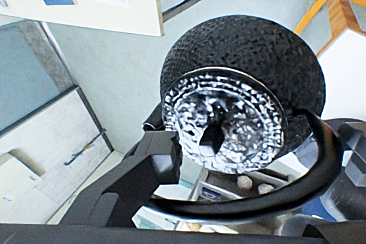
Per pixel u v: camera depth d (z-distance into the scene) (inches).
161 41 60.01
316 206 67.52
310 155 20.61
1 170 74.83
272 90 3.76
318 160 2.53
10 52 74.40
